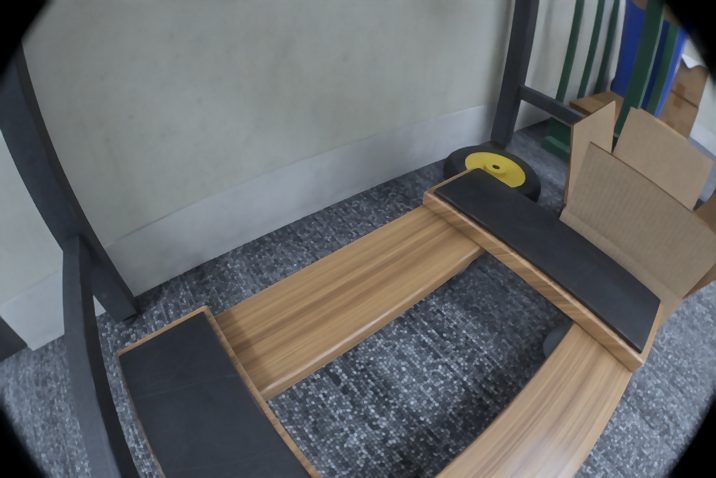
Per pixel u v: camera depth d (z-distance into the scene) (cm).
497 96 72.7
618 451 27.5
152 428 18.7
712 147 106.7
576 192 34.0
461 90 63.9
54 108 24.4
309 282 32.2
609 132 44.8
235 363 23.8
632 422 29.9
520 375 37.4
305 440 32.3
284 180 51.7
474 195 37.9
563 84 74.3
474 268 50.1
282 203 54.1
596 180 30.6
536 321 43.0
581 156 36.2
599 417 21.1
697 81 81.5
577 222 36.1
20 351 34.2
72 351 19.7
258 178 48.6
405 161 66.2
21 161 20.6
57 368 34.0
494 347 40.5
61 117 25.7
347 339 28.0
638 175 25.4
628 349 23.6
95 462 14.0
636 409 31.1
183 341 24.2
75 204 29.1
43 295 33.8
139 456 28.2
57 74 22.6
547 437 20.8
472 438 32.1
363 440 32.5
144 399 20.2
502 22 57.9
